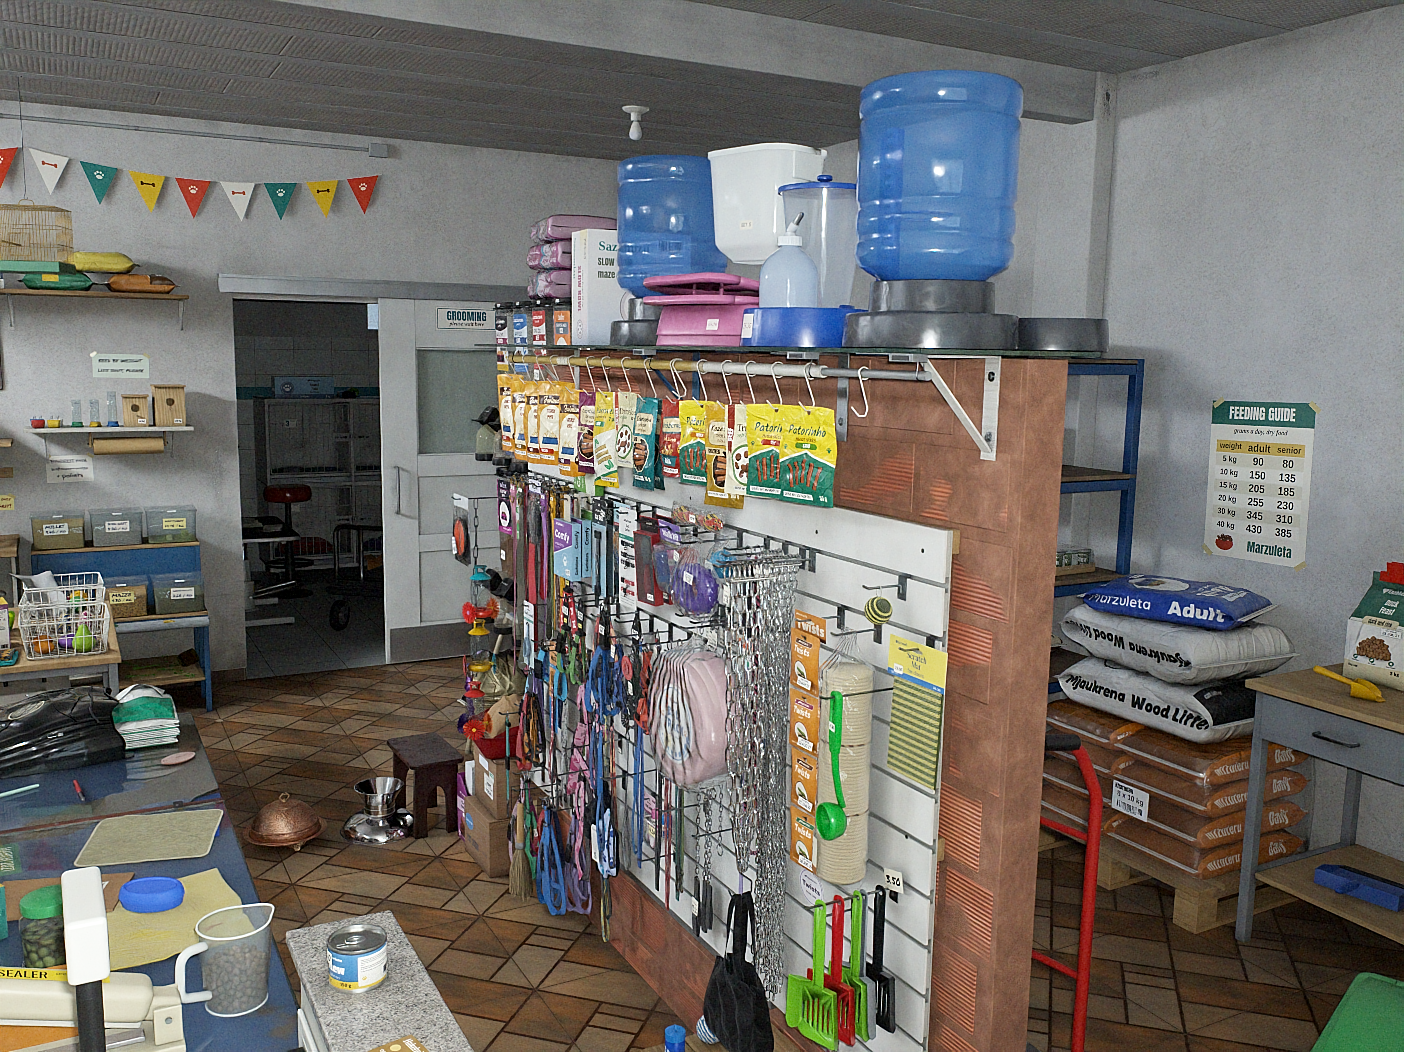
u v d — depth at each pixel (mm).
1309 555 4159
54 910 1703
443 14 3515
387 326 6645
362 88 5297
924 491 2245
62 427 5854
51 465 5996
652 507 3185
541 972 3552
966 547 2149
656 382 3227
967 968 2209
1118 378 4864
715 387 2936
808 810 2425
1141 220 4719
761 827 2657
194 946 1621
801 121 5869
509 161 6894
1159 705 4035
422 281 6751
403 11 3461
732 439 2435
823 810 2275
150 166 6025
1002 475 2057
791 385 2632
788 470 2261
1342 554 4051
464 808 4374
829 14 4013
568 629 3510
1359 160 3924
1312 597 4157
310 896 4015
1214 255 4432
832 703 2214
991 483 2082
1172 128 4566
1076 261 4892
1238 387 4373
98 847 2190
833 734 2214
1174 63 4542
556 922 3862
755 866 2807
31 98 5642
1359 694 3514
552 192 7041
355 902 3977
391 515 6801
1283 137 4160
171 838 2232
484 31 3583
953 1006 2251
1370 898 3581
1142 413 4766
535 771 4042
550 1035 3227
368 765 5274
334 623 7646
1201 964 3665
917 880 2262
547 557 3913
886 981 2320
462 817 4474
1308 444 4138
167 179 6069
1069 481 4491
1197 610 3985
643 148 6753
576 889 3743
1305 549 4169
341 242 6513
